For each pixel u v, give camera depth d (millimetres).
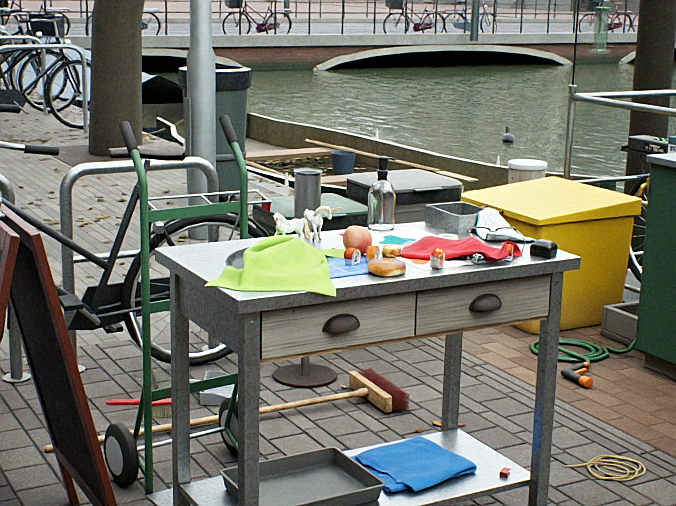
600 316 5381
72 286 4529
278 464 3223
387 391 4290
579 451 3942
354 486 3162
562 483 3685
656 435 4093
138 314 4495
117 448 3549
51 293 2696
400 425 4135
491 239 3208
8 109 4204
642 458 3893
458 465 3253
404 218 4989
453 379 3552
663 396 4489
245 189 3519
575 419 4227
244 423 2699
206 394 4278
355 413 4240
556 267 3022
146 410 3474
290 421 4163
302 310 2708
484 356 4910
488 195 5527
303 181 4377
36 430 4019
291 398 4377
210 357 4715
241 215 3538
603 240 5268
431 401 4378
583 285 5279
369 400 4330
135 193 4283
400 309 2844
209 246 3082
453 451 3420
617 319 5130
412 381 4587
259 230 4986
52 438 3377
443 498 3109
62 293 4288
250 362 2670
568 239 5163
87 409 2803
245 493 2740
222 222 4509
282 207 4814
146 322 3410
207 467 3748
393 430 4094
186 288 2981
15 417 4145
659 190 4591
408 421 4173
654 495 3615
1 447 3872
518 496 3590
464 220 3288
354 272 2834
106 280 4356
